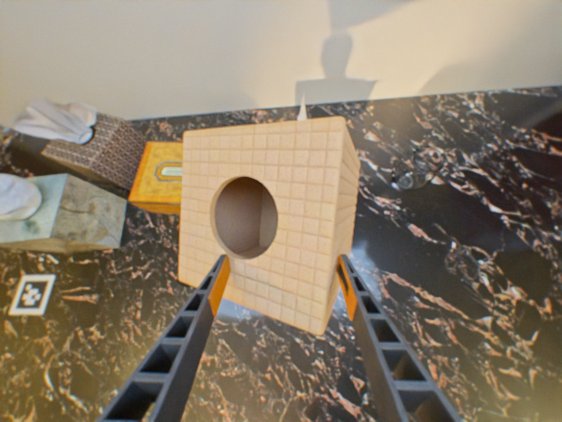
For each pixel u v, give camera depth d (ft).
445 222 1.549
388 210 1.602
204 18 1.276
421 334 1.315
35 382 1.323
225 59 1.529
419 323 1.336
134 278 1.518
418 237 1.522
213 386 1.274
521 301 1.349
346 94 1.907
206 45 1.428
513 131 1.789
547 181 1.620
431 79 1.802
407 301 1.383
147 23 1.280
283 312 0.412
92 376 1.321
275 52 1.503
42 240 1.168
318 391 1.242
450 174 1.679
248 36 1.390
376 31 1.407
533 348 1.260
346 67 1.650
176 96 1.812
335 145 0.351
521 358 1.246
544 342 1.267
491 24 1.401
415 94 1.953
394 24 1.372
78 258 1.588
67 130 1.376
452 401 1.194
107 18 1.241
